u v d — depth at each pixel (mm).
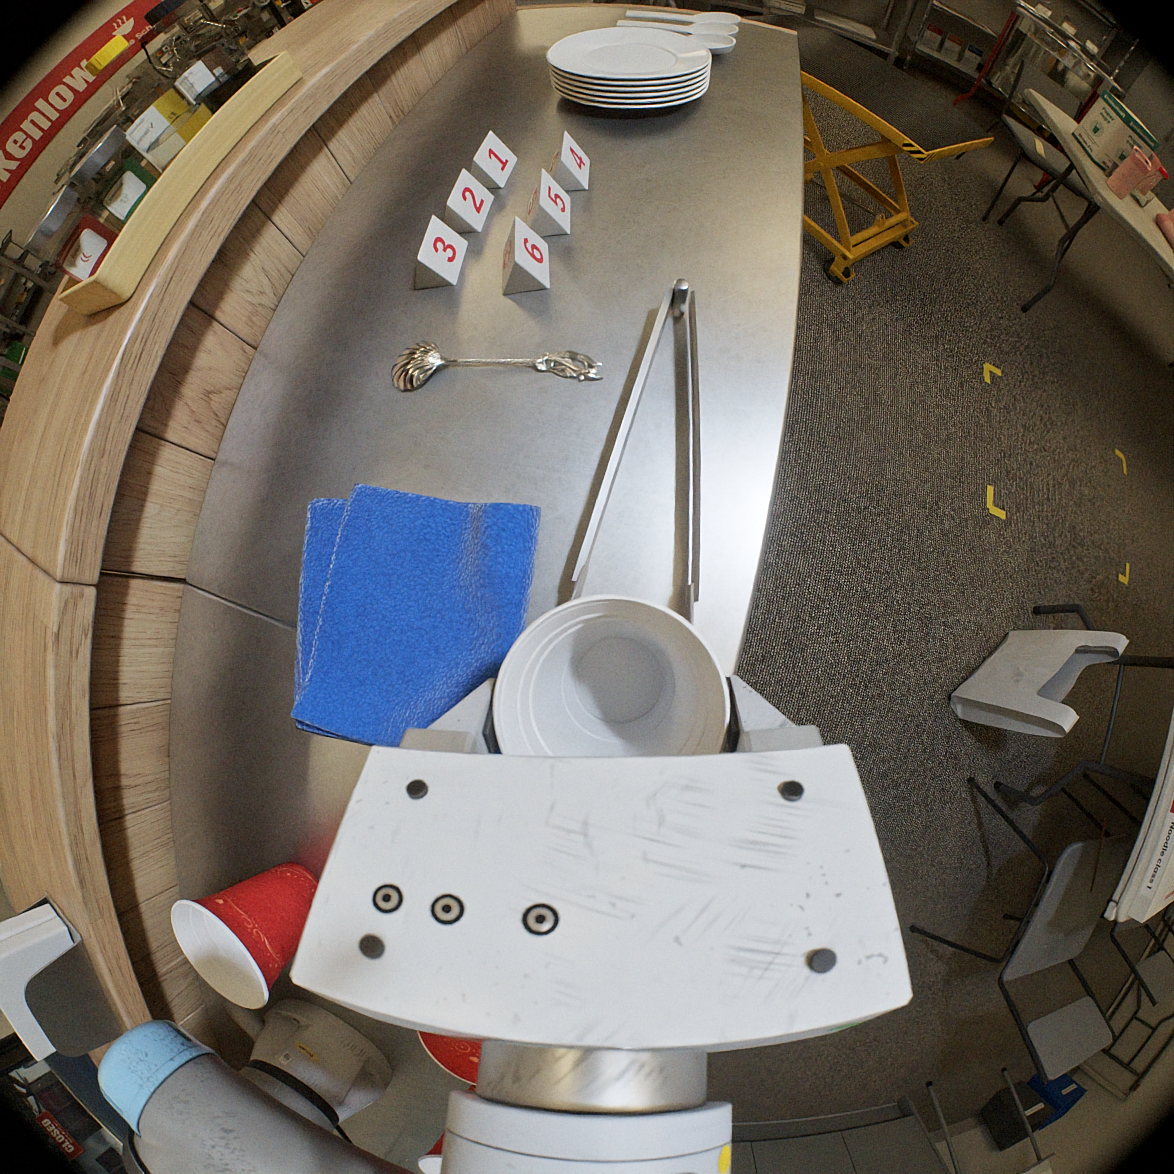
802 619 1142
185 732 295
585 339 287
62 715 155
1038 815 1038
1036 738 1059
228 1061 279
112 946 157
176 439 259
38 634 148
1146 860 344
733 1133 973
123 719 245
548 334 289
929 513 1129
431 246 270
